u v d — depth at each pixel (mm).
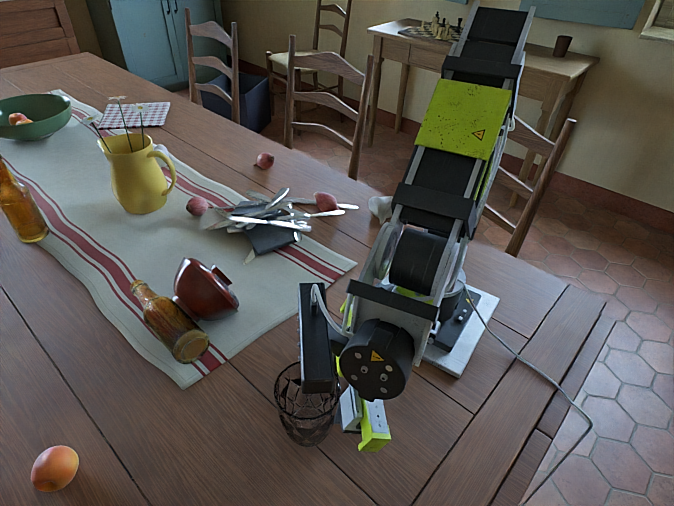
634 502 1226
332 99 1568
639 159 2179
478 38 419
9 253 849
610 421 1416
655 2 1862
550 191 2525
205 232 914
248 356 674
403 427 590
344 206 993
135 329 708
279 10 3384
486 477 541
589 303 779
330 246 889
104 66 1746
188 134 1279
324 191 1052
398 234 414
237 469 542
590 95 2195
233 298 679
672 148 2064
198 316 674
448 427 591
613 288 1903
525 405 619
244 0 3602
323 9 2950
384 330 362
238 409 605
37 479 491
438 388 638
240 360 668
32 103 1302
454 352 675
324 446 567
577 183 2432
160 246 875
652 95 2021
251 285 794
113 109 1400
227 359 667
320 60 1535
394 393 365
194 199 930
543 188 1104
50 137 1242
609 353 1629
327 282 804
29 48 2644
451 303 678
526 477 571
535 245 2127
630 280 1946
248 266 834
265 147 1226
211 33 1841
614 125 2184
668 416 1434
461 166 388
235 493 520
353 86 3232
